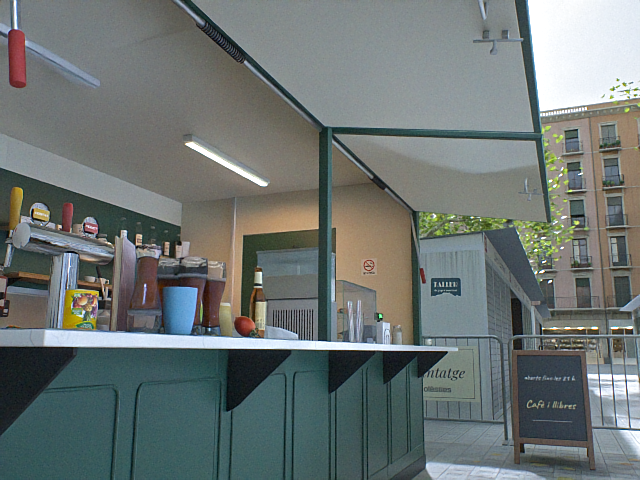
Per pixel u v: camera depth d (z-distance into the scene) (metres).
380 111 2.776
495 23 1.833
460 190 4.035
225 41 2.265
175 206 6.008
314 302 3.201
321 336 2.980
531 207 4.176
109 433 1.531
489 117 2.618
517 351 5.357
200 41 2.902
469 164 3.387
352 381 3.283
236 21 2.115
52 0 2.569
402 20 1.911
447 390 6.451
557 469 4.734
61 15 2.684
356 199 5.350
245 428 2.172
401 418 4.185
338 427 3.041
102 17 2.698
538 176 3.391
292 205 5.600
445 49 2.057
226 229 5.848
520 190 3.767
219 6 2.026
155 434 1.700
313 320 3.185
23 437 1.290
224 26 2.170
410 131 3.049
